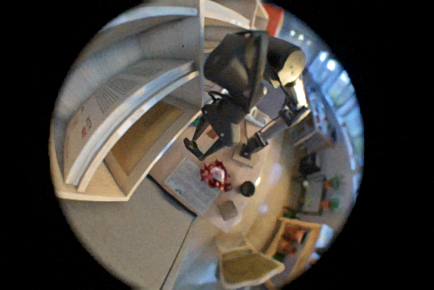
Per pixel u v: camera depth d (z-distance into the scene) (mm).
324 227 331
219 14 80
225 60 79
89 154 71
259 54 56
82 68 66
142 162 194
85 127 75
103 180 128
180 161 580
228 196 496
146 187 371
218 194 501
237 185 523
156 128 223
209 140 646
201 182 528
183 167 563
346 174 460
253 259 437
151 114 241
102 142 84
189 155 598
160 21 67
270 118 777
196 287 549
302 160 1382
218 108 168
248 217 1108
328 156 915
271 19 188
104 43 51
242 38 58
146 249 95
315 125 972
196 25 82
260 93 125
